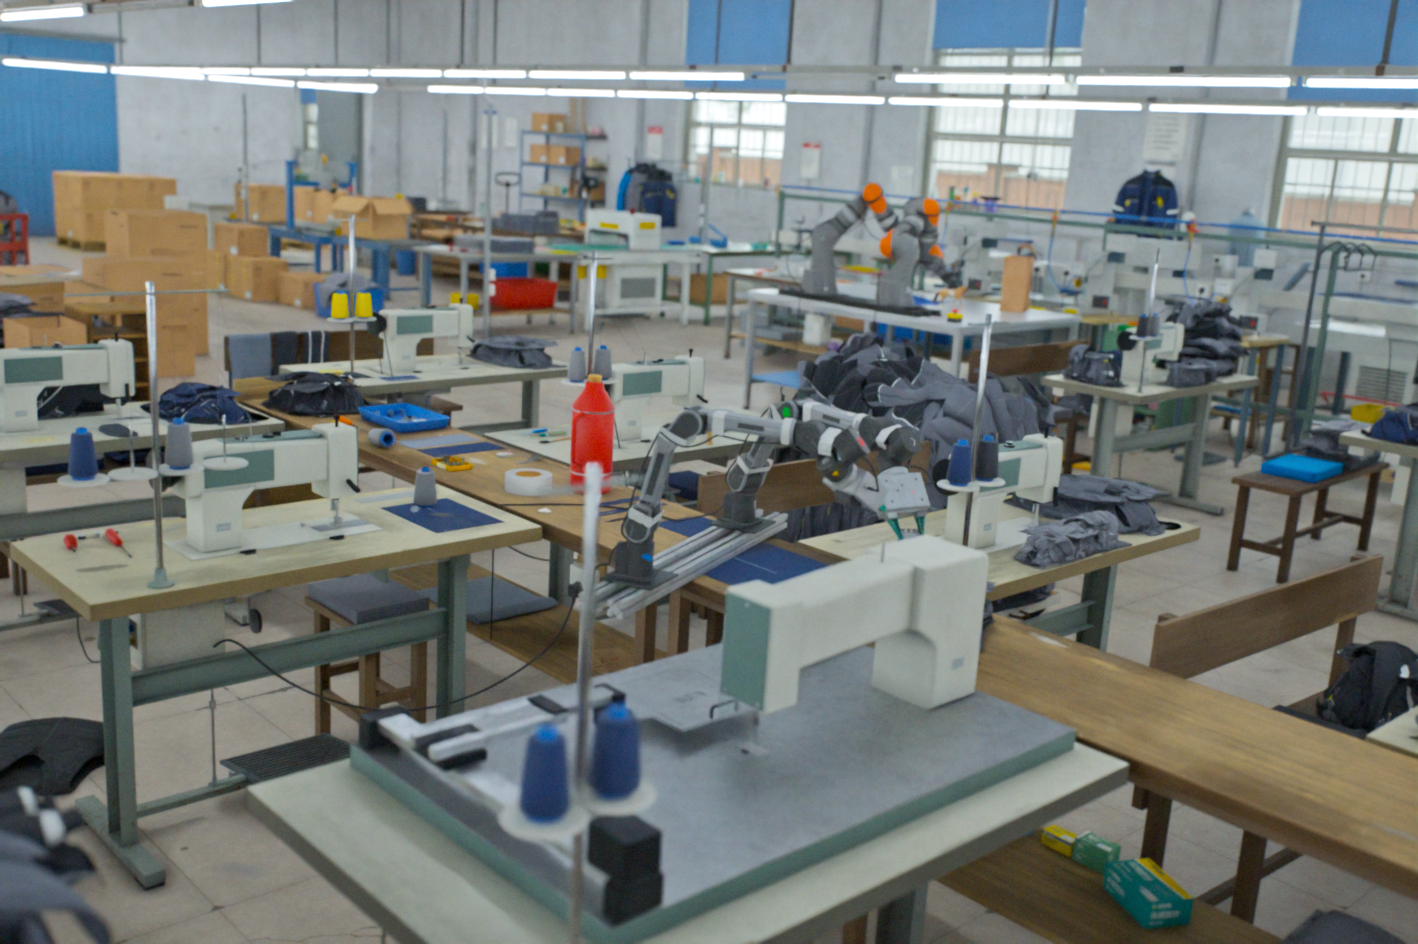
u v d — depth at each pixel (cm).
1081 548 383.7
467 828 206.4
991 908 288.5
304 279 1329.9
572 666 401.7
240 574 325.8
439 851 207.0
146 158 1964.0
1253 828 242.6
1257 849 304.2
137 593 309.0
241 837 354.9
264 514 375.8
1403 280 1107.5
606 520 389.4
